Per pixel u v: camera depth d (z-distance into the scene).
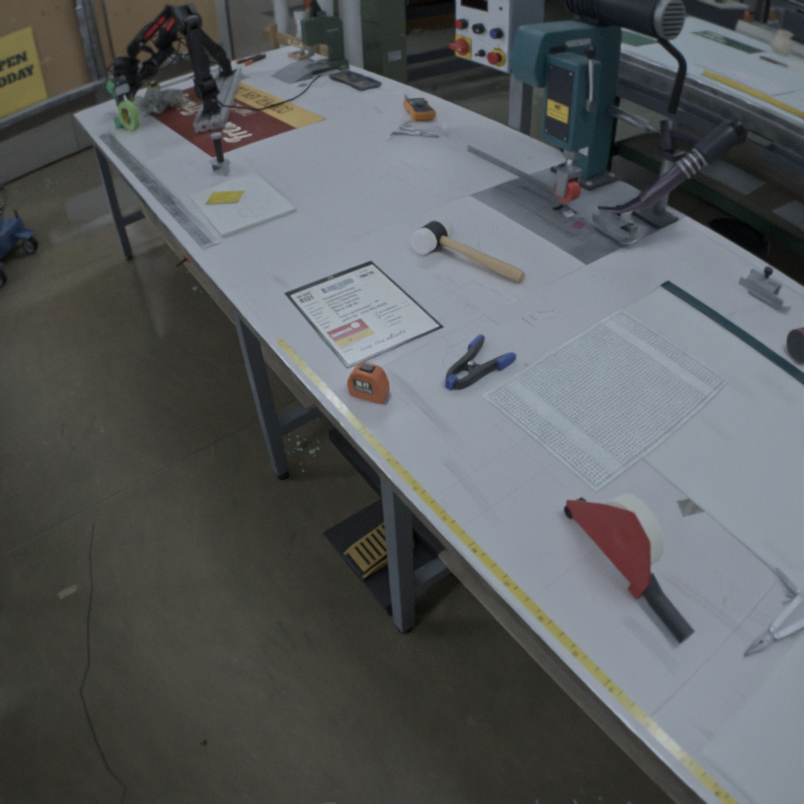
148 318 2.854
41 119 4.088
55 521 2.063
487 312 1.416
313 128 2.200
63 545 1.993
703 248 1.608
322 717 1.611
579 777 1.458
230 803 1.423
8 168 4.135
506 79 5.100
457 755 1.527
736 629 0.870
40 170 4.288
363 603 1.864
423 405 1.225
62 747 1.491
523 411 1.204
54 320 2.888
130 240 3.372
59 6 3.524
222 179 1.937
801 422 1.161
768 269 1.446
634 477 1.090
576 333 1.362
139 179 1.984
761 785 0.687
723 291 1.471
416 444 1.159
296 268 1.556
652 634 0.881
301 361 1.319
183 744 1.537
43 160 4.294
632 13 1.364
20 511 2.089
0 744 1.467
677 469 1.096
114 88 2.234
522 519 1.040
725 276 1.517
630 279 1.501
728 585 0.926
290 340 1.367
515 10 1.516
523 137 2.103
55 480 2.193
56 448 2.305
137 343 2.730
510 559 0.988
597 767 1.473
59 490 2.161
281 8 3.907
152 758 1.499
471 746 1.544
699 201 3.559
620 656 0.860
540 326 1.380
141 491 2.161
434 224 1.563
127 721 1.573
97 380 2.571
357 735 1.574
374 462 1.139
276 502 2.128
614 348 1.321
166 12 2.318
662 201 1.670
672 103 1.498
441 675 1.696
